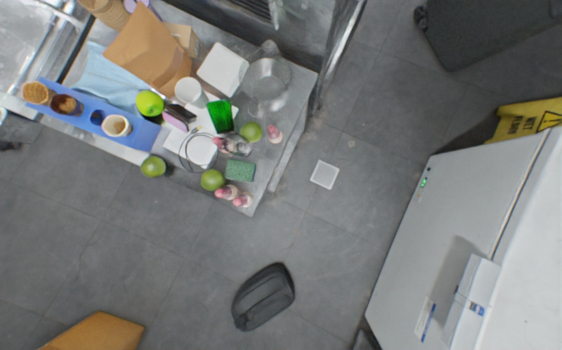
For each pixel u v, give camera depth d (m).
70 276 1.799
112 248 1.804
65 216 1.833
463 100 1.800
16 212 1.846
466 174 1.277
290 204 1.784
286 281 1.463
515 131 1.624
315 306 1.723
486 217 1.043
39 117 0.974
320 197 1.780
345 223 1.759
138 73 0.755
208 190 0.917
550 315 0.872
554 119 1.479
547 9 1.157
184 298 1.758
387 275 1.574
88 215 1.828
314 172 1.794
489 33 1.409
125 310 1.767
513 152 1.072
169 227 1.801
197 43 0.946
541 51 1.809
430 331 1.074
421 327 1.128
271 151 0.921
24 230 1.835
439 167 1.545
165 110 0.891
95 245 1.810
